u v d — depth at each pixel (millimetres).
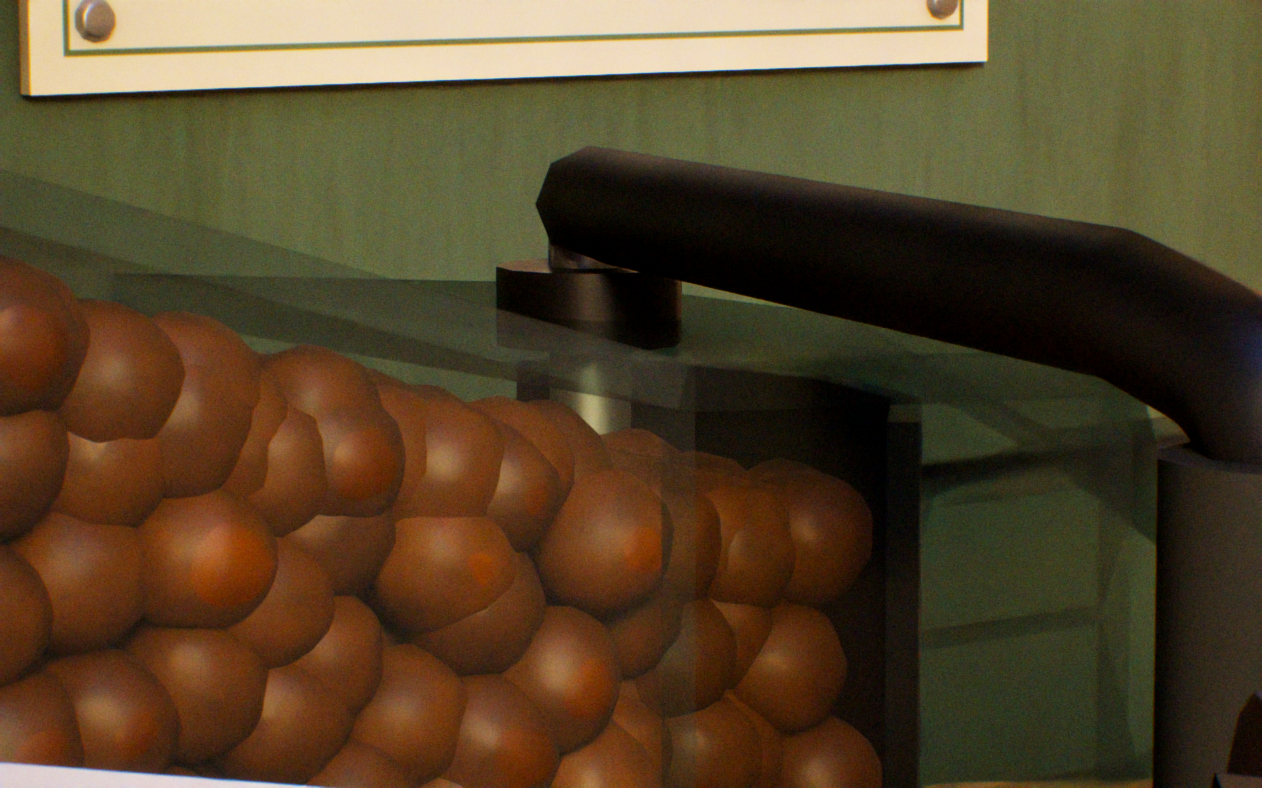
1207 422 248
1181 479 245
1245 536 242
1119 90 700
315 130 599
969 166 680
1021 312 270
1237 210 721
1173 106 708
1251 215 724
